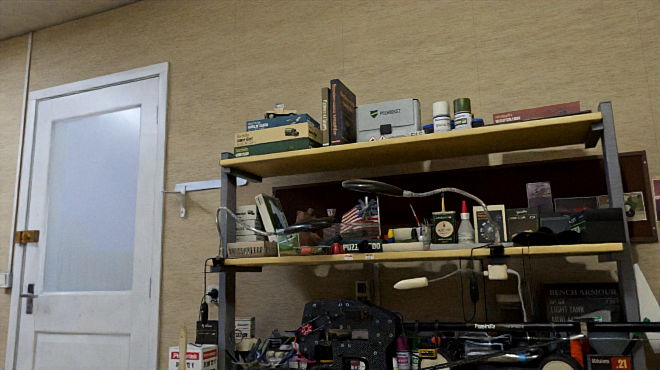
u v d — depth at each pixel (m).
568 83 1.744
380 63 2.027
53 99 2.735
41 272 2.573
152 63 2.498
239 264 1.624
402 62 1.992
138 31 2.570
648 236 1.574
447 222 1.523
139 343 2.260
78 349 2.393
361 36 2.079
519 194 1.738
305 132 1.744
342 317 1.288
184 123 2.360
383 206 1.917
